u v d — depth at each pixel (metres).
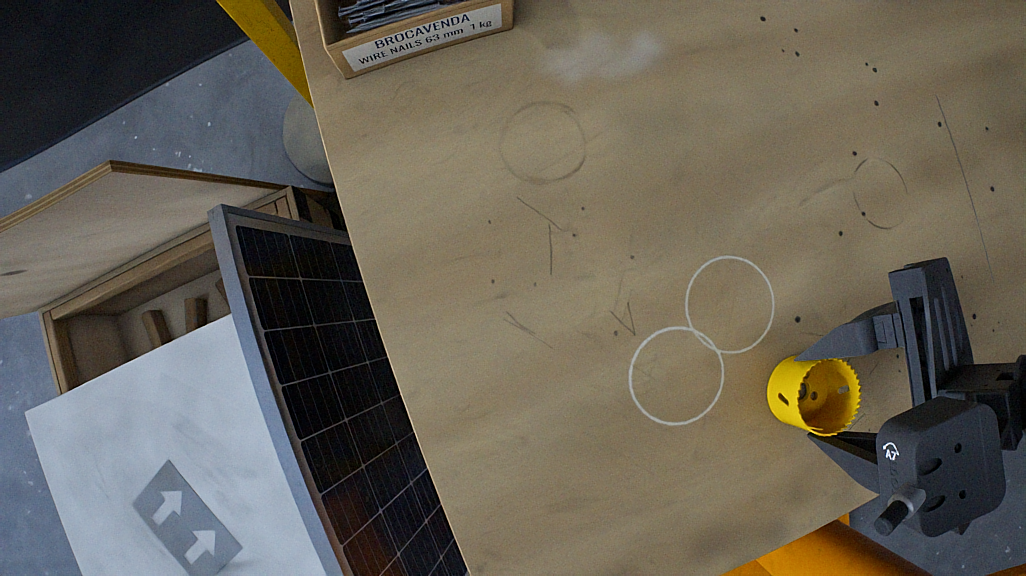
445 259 0.362
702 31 0.368
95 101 1.136
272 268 0.663
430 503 0.876
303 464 0.588
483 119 0.366
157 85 1.136
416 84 0.367
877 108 0.367
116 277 0.820
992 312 0.361
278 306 0.651
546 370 0.360
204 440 0.790
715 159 0.365
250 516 0.786
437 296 0.361
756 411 0.358
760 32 0.369
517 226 0.363
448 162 0.365
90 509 0.785
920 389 0.238
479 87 0.367
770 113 0.366
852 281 0.362
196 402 0.792
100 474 0.787
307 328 0.703
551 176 0.364
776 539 0.355
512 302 0.361
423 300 0.361
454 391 0.359
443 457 0.358
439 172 0.364
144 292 0.988
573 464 0.357
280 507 0.786
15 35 1.144
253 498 0.787
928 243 0.363
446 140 0.365
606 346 0.360
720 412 0.358
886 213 0.363
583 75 0.367
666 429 0.358
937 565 1.092
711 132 0.365
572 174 0.364
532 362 0.360
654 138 0.365
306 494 0.575
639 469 0.357
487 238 0.363
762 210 0.363
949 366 0.226
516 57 0.367
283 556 0.783
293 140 1.093
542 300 0.361
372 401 0.814
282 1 1.142
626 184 0.364
